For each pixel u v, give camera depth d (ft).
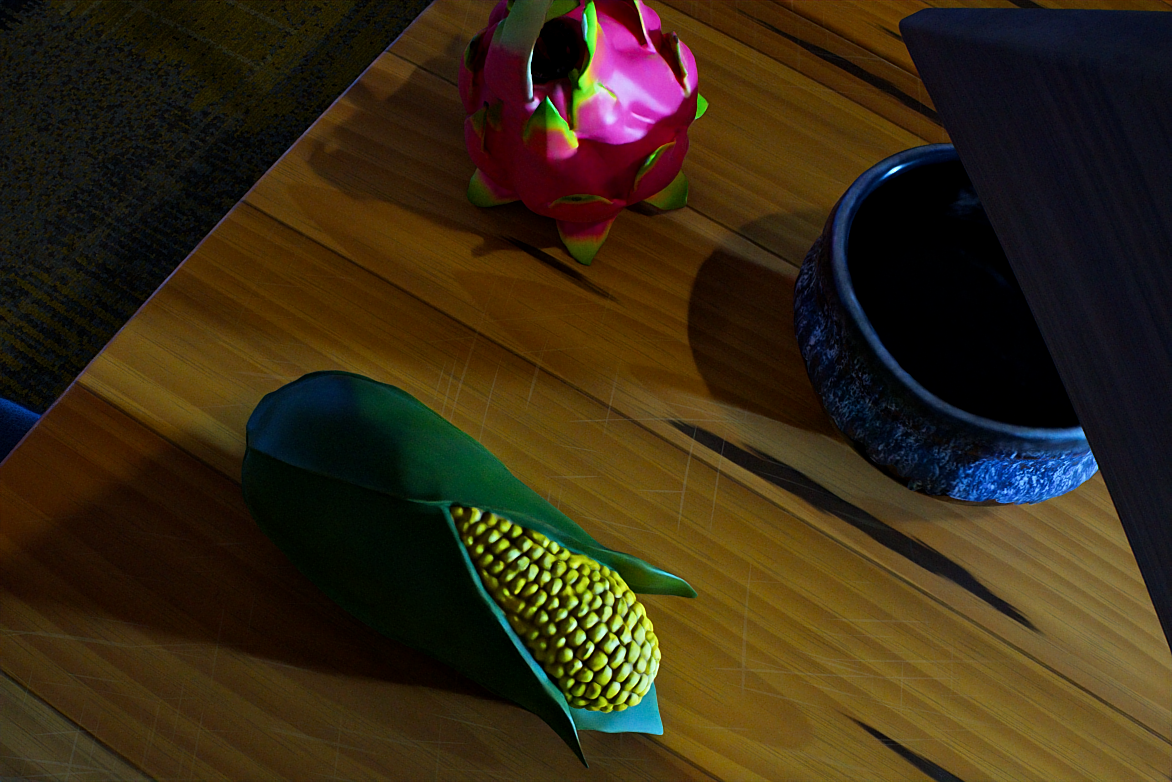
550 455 1.558
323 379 1.387
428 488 1.297
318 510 1.326
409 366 1.598
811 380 1.507
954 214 1.598
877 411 1.422
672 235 1.711
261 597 1.458
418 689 1.424
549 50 1.447
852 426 1.452
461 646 1.318
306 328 1.612
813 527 1.540
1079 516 1.572
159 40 5.060
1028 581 1.528
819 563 1.520
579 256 1.674
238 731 1.390
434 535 1.293
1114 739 1.446
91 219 4.660
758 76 1.850
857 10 1.932
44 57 4.992
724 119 1.808
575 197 1.486
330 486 1.317
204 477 1.516
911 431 1.403
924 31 0.561
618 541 1.515
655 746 1.413
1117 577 1.538
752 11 1.910
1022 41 0.290
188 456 1.526
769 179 1.766
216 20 5.123
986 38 0.352
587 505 1.533
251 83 4.984
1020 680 1.472
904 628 1.491
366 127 1.756
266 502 1.362
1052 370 1.581
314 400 1.355
